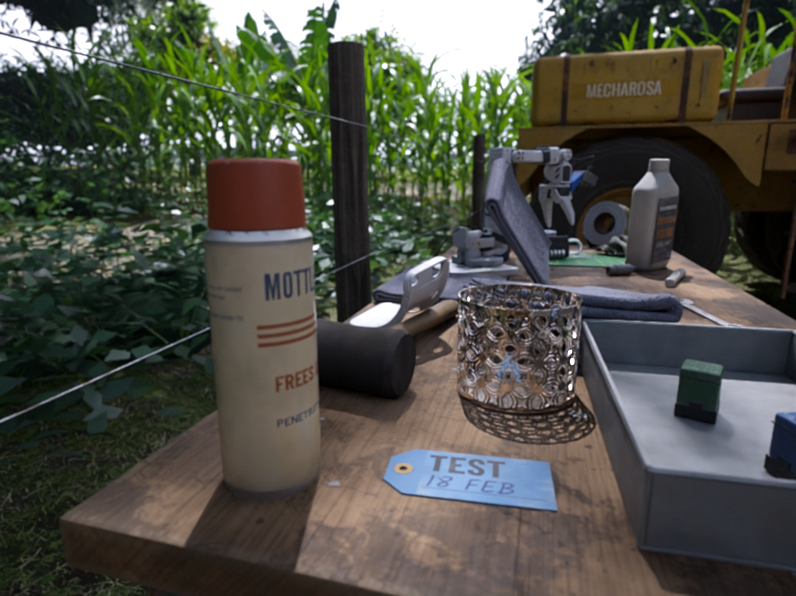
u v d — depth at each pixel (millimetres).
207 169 293
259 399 305
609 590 249
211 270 297
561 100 3436
